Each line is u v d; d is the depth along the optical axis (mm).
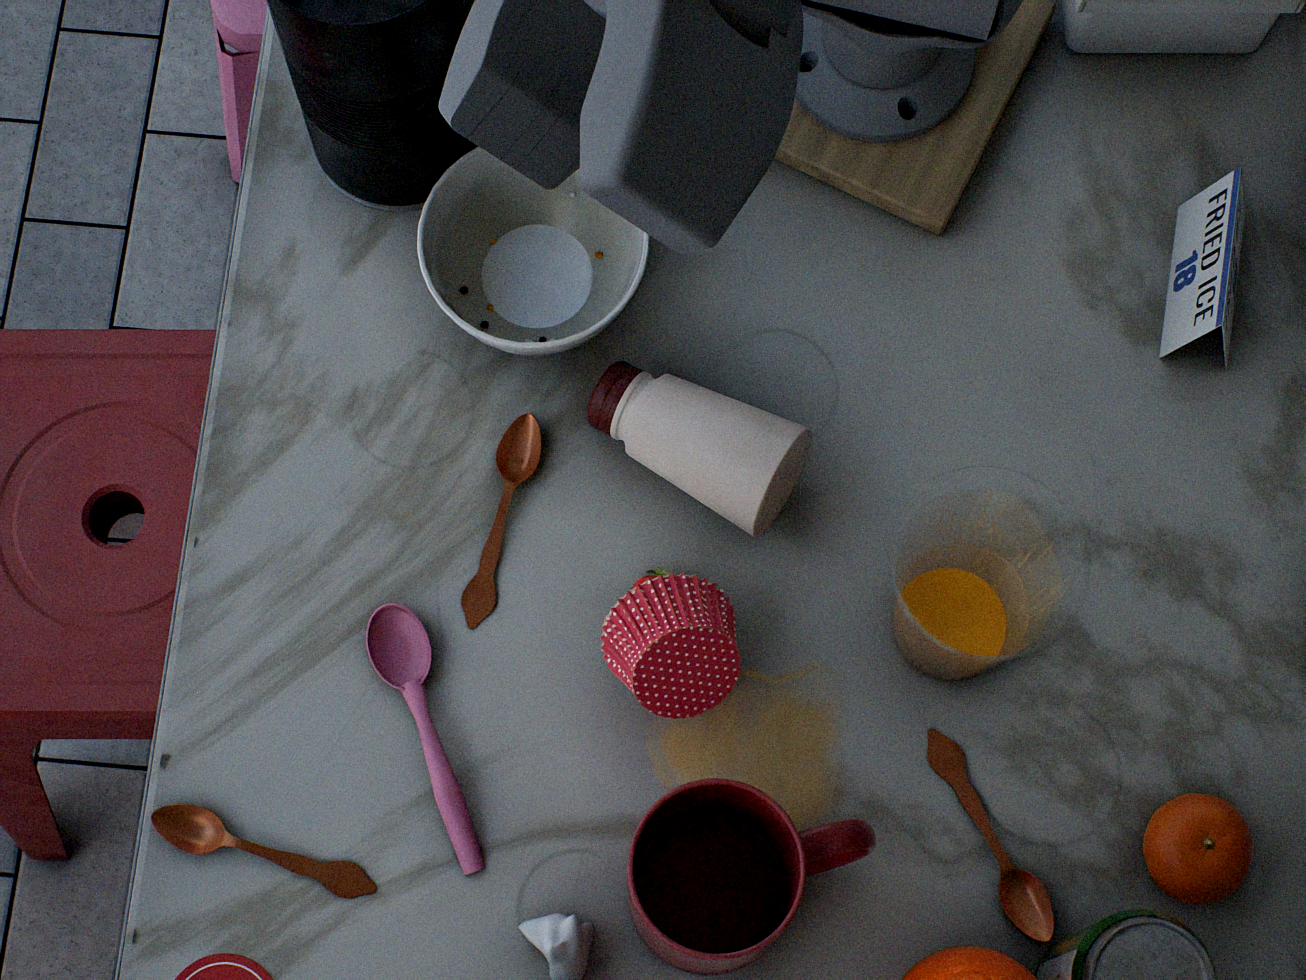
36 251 1923
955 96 1122
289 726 1047
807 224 1129
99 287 1913
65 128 1960
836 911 1021
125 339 1417
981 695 1054
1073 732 1048
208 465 1087
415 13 947
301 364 1104
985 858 1029
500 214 1111
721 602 1020
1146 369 1106
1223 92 1154
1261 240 1128
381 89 999
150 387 1408
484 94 755
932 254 1125
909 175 1120
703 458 1036
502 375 1103
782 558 1074
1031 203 1134
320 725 1047
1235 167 1141
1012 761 1044
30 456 1395
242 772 1040
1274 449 1093
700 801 989
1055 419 1097
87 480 1391
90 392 1407
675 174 711
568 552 1074
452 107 756
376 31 947
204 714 1048
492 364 1104
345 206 1131
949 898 1024
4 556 1375
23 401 1405
